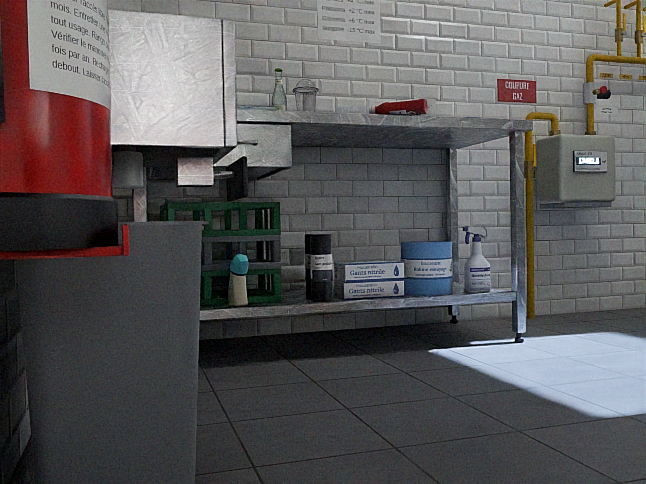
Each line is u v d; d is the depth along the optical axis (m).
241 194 1.277
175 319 0.736
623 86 3.241
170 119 1.132
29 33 0.354
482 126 2.307
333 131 2.300
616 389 1.710
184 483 0.756
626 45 3.243
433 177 2.920
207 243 2.161
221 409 1.599
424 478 1.137
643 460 1.201
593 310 3.203
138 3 2.515
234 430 1.430
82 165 0.383
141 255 0.719
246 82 2.650
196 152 1.515
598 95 3.061
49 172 0.363
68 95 0.373
